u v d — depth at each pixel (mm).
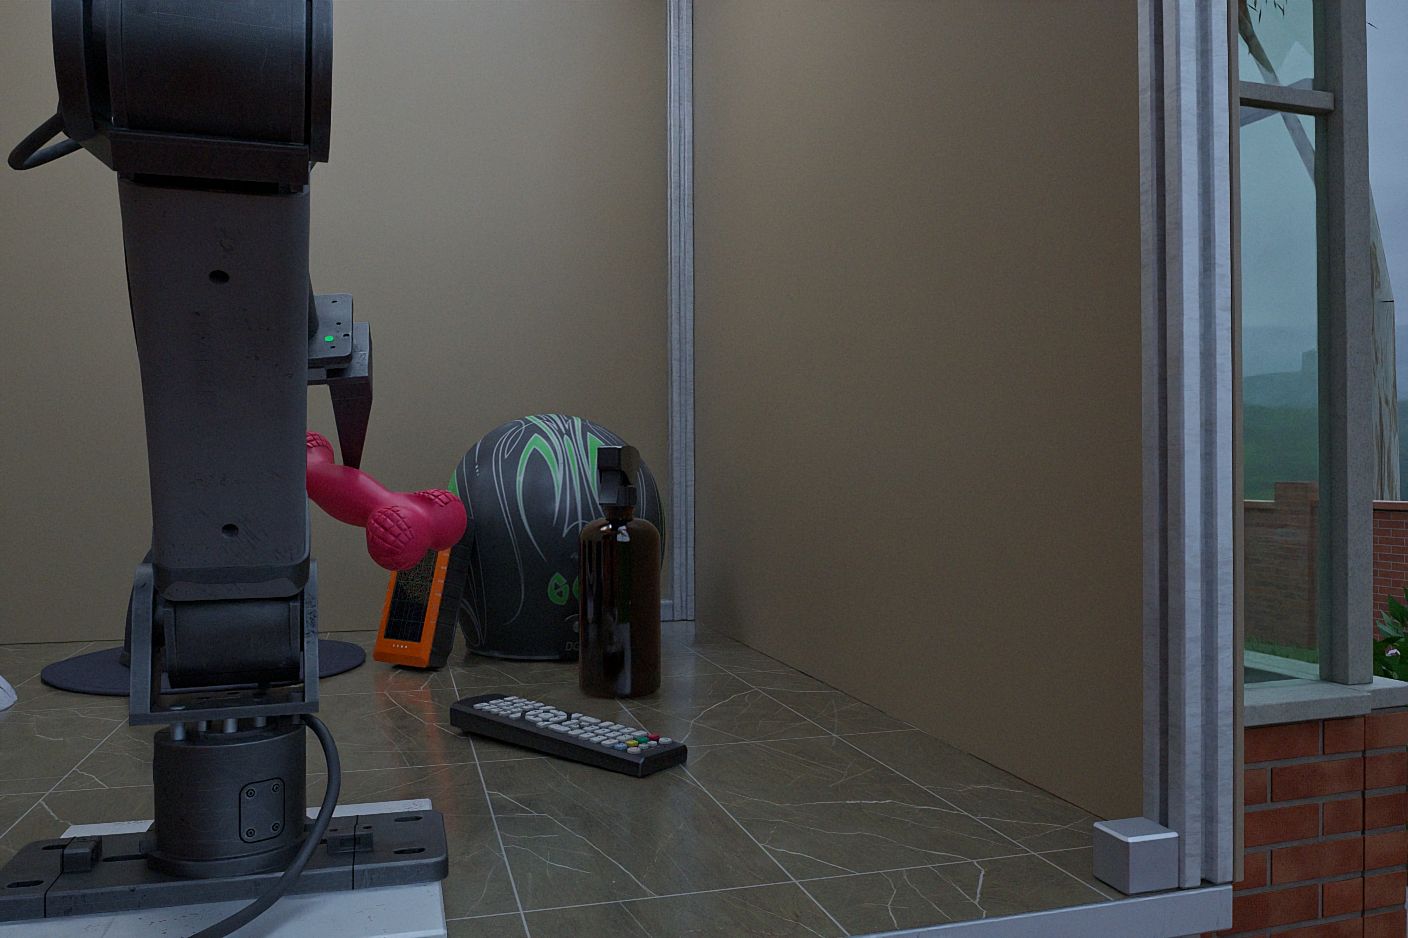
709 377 1377
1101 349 615
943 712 794
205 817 460
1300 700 1978
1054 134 658
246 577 463
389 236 1370
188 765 460
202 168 342
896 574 868
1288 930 2009
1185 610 510
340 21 1354
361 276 1360
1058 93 654
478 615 1146
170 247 365
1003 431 715
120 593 1283
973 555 753
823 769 722
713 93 1357
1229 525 517
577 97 1436
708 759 749
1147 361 533
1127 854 503
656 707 914
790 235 1096
